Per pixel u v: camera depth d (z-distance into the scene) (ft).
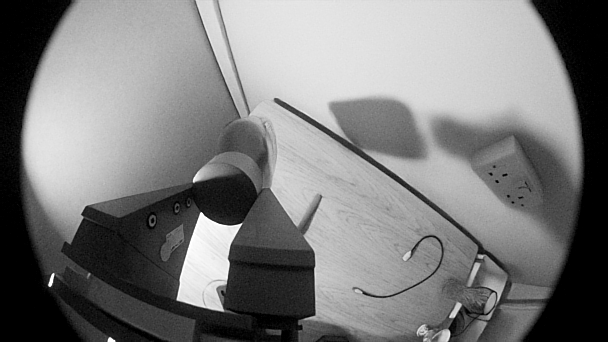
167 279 0.250
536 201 0.481
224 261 1.204
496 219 0.995
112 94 0.803
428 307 1.199
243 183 0.364
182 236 0.321
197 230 1.237
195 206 0.389
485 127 0.612
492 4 0.234
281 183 1.372
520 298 1.209
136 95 0.999
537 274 0.890
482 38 0.353
